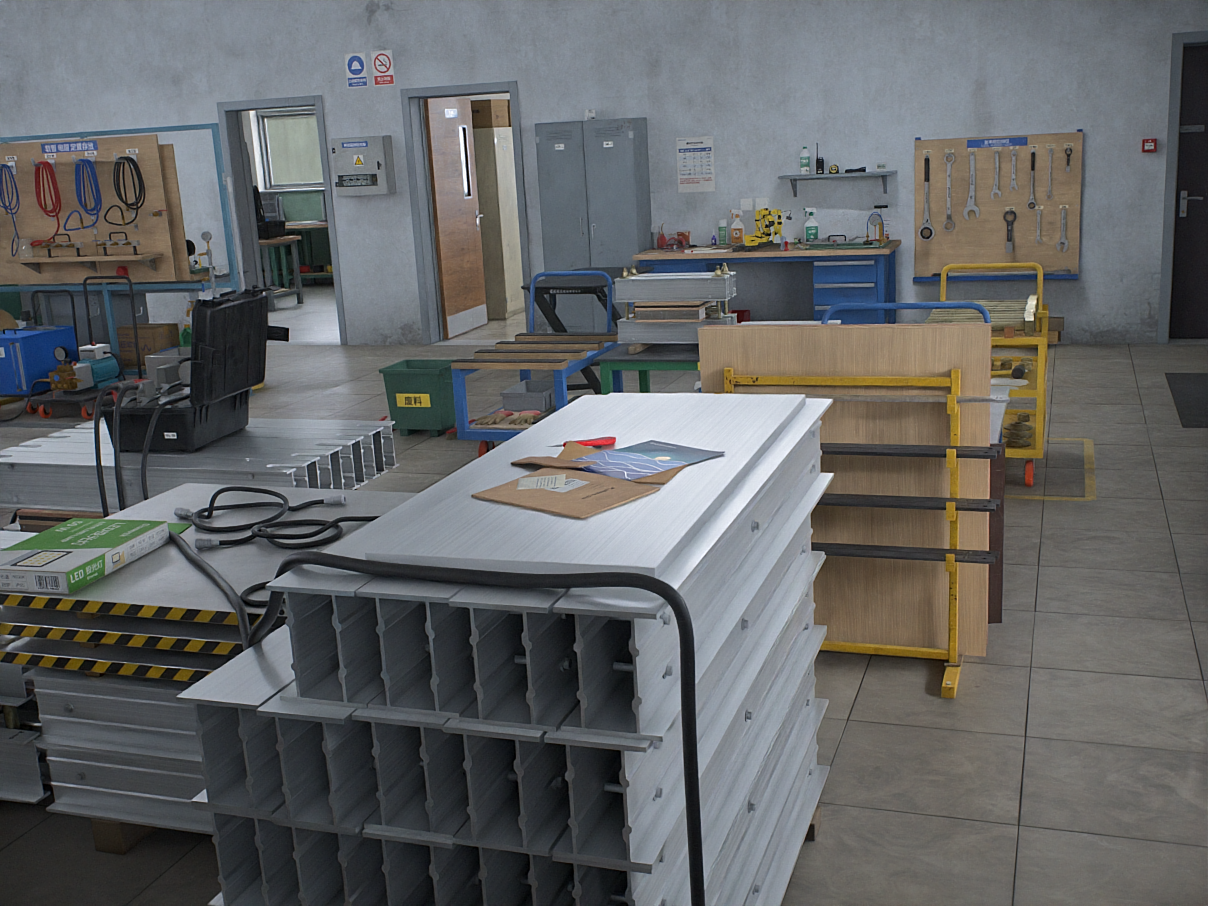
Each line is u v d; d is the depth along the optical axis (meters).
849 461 4.103
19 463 5.116
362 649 2.153
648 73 10.216
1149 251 9.368
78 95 11.959
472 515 2.337
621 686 2.111
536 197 10.770
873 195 9.893
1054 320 9.516
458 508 2.387
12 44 12.053
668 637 2.067
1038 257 9.583
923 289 9.946
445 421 7.851
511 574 2.021
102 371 9.256
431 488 2.631
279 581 2.120
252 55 11.287
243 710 2.162
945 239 9.764
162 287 9.557
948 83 9.524
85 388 9.153
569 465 2.580
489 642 2.037
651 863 1.968
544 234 10.421
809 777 3.395
